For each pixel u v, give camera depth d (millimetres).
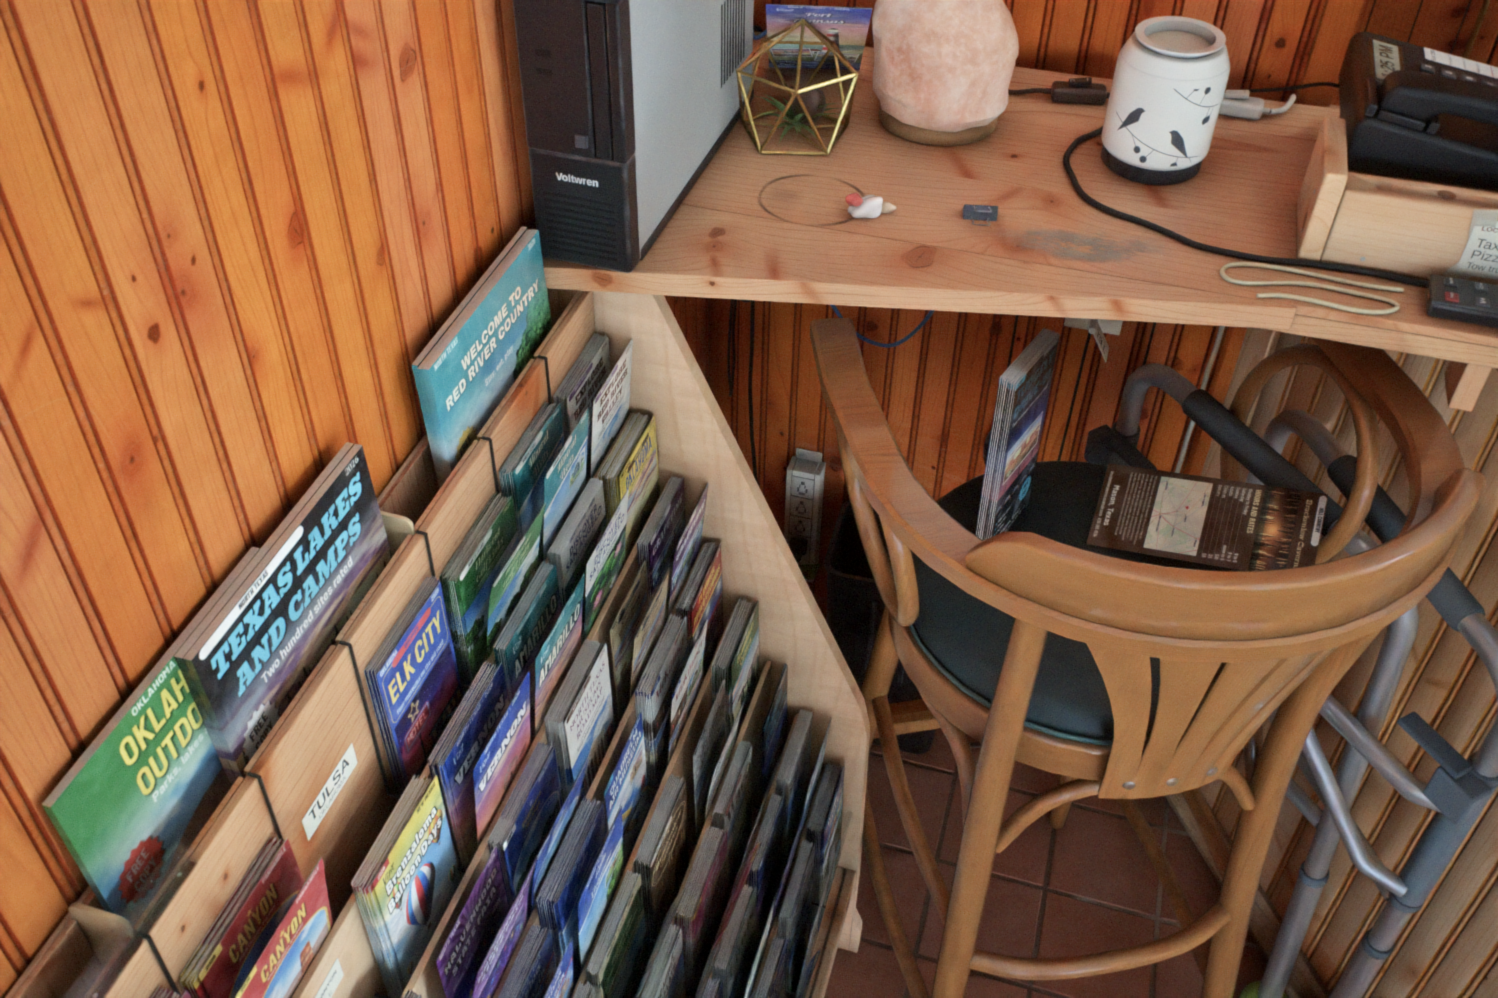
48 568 745
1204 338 1748
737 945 1400
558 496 1227
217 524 888
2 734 737
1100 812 2104
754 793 1658
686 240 1289
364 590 1039
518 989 1102
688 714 1421
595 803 1212
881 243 1286
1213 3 1487
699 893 1342
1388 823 1634
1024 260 1265
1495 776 1294
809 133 1445
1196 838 2050
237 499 906
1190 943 1491
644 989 1263
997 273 1249
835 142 1424
